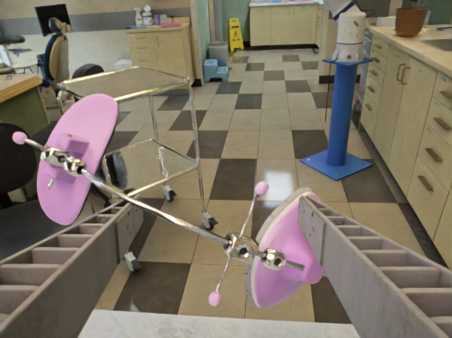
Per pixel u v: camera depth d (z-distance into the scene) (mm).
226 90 4585
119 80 1672
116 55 4756
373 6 4081
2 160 1400
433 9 2960
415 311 69
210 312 1543
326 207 147
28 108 2270
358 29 2116
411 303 72
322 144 2984
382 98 2501
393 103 2275
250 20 6661
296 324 428
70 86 1631
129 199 150
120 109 4155
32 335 71
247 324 432
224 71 4988
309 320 1477
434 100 1703
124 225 137
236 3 7020
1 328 62
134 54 4259
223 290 1649
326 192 2331
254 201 155
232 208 2234
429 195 1746
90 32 4638
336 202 2223
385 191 2299
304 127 3334
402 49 2068
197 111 3919
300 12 6483
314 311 1515
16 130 1395
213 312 1542
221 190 2431
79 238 110
